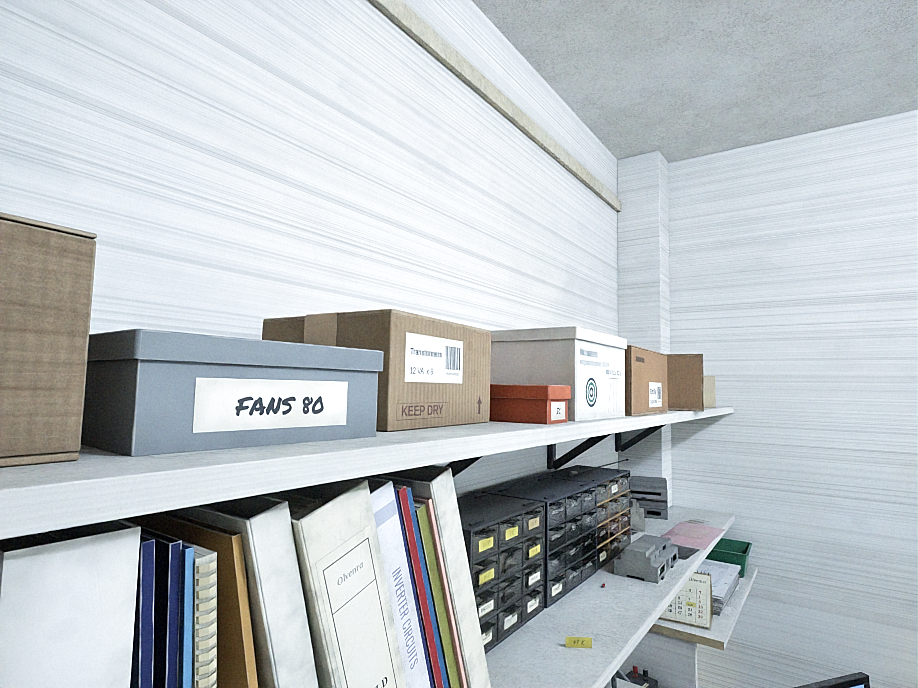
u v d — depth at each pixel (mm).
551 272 1454
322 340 561
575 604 971
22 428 268
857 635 1543
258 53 716
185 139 631
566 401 720
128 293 574
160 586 304
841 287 1630
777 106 1561
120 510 246
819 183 1684
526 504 926
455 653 511
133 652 276
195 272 636
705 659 1762
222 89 671
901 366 1534
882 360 1559
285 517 354
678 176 1935
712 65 1372
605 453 1756
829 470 1611
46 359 278
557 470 1339
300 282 762
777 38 1263
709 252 1854
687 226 1903
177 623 302
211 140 657
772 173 1762
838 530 1587
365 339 531
